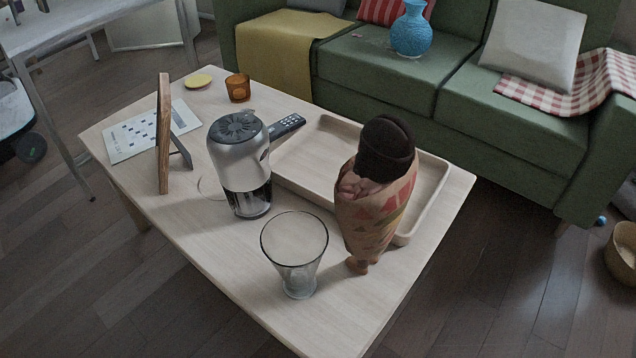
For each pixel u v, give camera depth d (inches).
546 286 38.29
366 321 19.68
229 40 65.25
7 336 31.88
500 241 44.26
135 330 35.19
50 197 51.42
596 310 34.60
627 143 29.16
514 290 38.39
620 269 36.08
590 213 36.42
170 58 93.44
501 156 42.48
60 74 92.65
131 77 85.48
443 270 41.40
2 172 56.73
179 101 39.27
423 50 46.87
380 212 15.44
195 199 27.47
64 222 47.25
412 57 48.43
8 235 44.52
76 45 88.67
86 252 43.20
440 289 39.39
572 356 30.78
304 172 29.42
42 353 31.20
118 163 31.09
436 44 53.38
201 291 39.64
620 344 30.49
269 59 58.59
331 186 28.12
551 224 45.91
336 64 51.28
